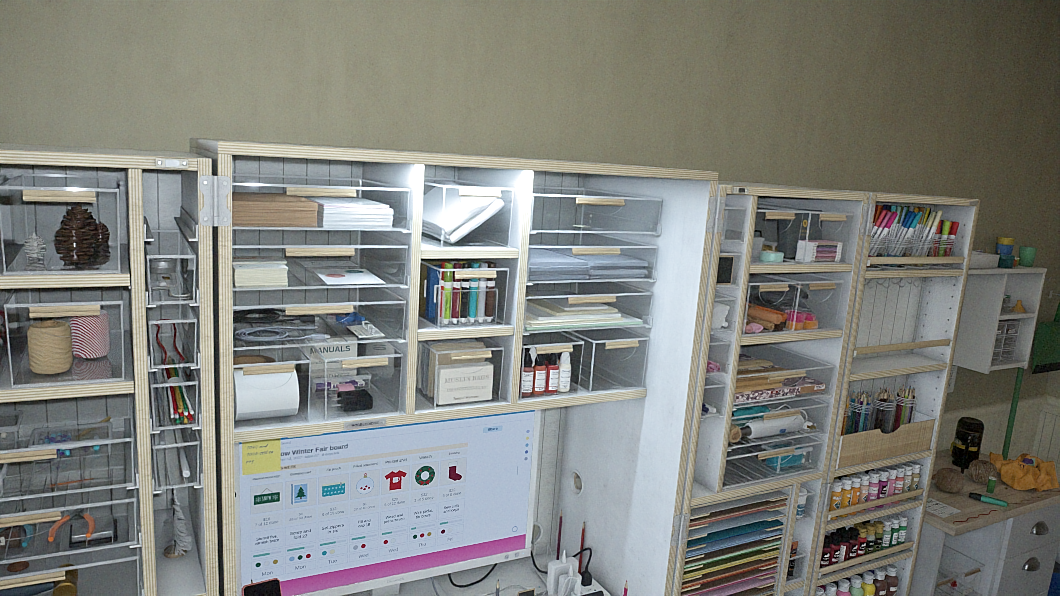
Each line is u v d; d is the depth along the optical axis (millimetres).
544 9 1854
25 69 1388
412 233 1394
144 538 1146
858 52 2383
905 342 2103
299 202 1350
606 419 1878
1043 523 2638
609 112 1998
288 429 1357
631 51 1993
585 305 1698
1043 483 2666
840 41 2337
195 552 1322
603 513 1903
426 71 1747
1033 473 2667
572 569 1866
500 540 1876
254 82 1580
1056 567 3060
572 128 1956
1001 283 2678
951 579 2503
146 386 1106
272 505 1585
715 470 1710
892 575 2159
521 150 1900
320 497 1632
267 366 1322
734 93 2181
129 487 1126
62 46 1408
